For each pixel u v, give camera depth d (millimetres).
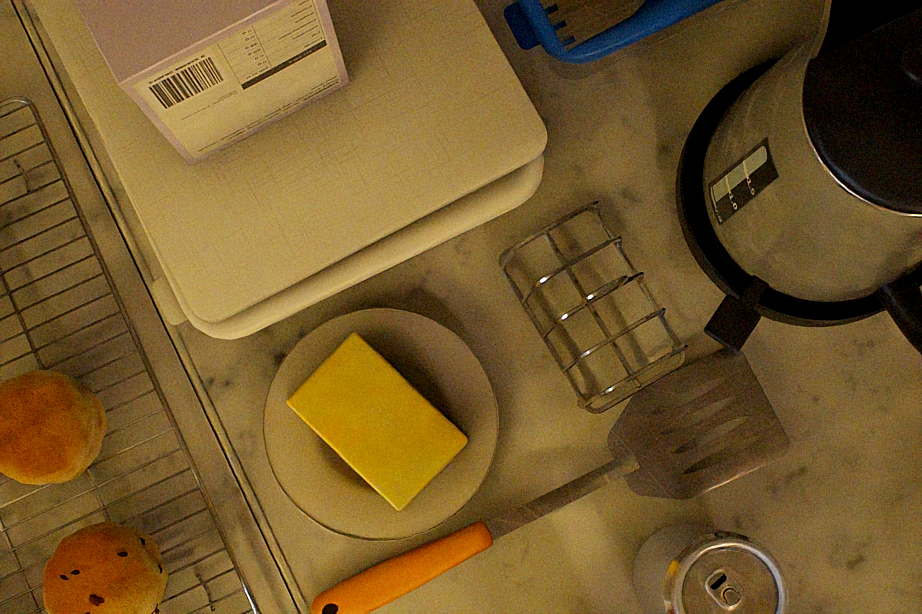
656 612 754
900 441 853
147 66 604
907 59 637
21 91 887
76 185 878
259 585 843
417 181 760
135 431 857
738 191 772
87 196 877
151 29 606
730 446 853
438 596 842
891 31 662
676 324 864
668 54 888
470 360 843
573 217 863
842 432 854
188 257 755
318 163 762
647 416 851
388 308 846
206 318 751
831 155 655
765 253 789
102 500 851
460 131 764
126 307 867
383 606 841
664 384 852
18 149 882
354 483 839
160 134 765
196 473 837
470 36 771
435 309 866
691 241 854
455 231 768
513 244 871
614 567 844
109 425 857
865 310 843
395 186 760
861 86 655
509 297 867
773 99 711
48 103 886
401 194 759
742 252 813
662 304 866
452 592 842
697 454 846
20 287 853
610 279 868
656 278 868
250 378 861
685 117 882
